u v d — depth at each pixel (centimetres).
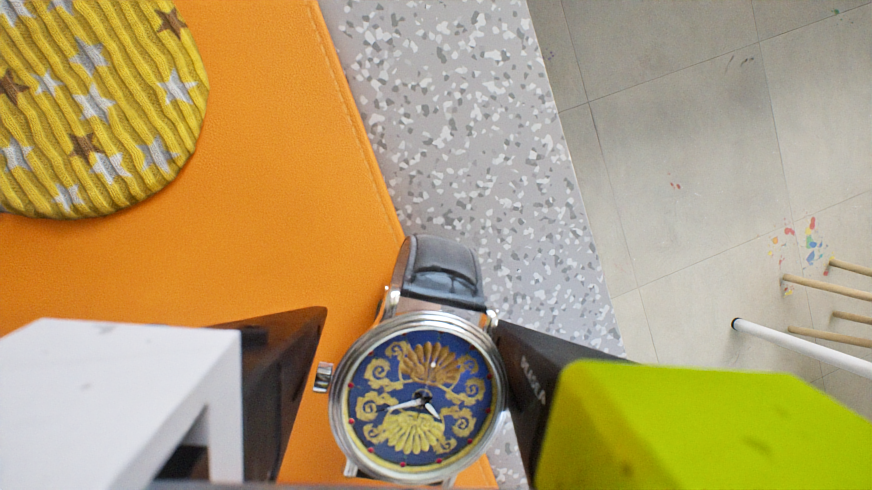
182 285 12.1
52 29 10.4
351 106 12.3
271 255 12.4
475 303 9.0
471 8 12.9
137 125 11.0
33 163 10.7
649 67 107.5
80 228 11.4
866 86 119.8
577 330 15.0
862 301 129.7
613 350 15.3
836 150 120.8
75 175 10.9
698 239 116.5
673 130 110.9
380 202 12.8
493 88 13.3
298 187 12.3
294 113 12.0
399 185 13.2
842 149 121.2
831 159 120.9
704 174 114.3
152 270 11.9
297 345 7.5
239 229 12.2
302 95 12.0
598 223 110.6
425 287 8.9
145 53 10.8
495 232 13.9
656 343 118.5
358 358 8.1
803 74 115.7
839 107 119.1
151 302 12.0
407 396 8.6
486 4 12.9
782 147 117.5
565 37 102.6
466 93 13.2
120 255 11.7
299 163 12.2
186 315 12.2
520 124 13.6
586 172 108.1
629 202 111.4
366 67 12.6
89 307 11.7
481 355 8.8
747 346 124.2
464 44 13.0
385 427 8.6
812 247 123.7
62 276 11.5
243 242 12.2
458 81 13.1
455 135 13.3
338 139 12.3
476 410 9.0
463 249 10.0
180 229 11.9
